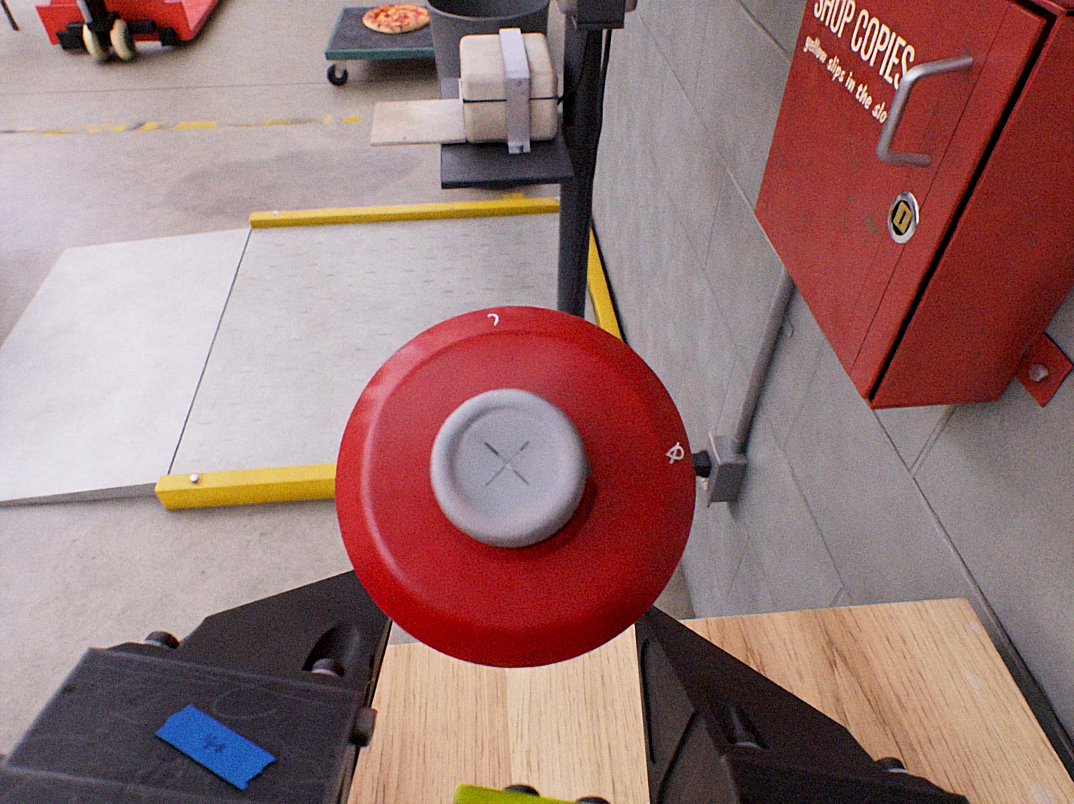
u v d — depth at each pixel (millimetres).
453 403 127
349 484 128
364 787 465
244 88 3321
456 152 815
